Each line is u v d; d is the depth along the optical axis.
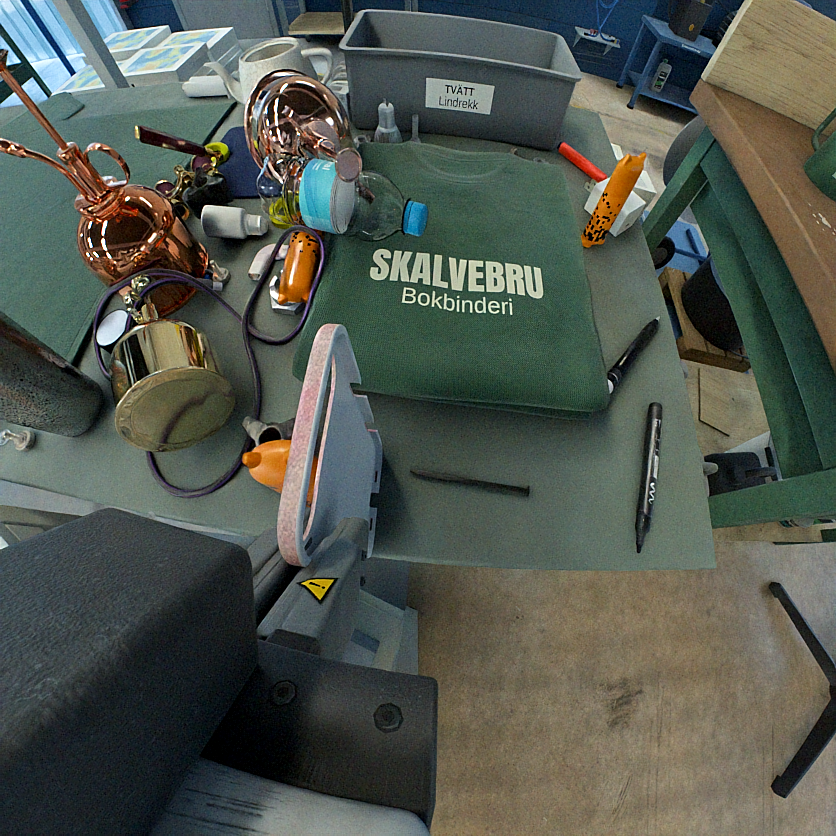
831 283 0.247
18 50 0.967
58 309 0.279
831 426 0.270
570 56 0.360
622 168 0.268
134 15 2.007
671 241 1.305
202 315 0.290
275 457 0.146
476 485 0.254
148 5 1.965
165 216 0.243
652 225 0.601
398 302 0.262
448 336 0.257
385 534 0.237
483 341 0.257
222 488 0.237
